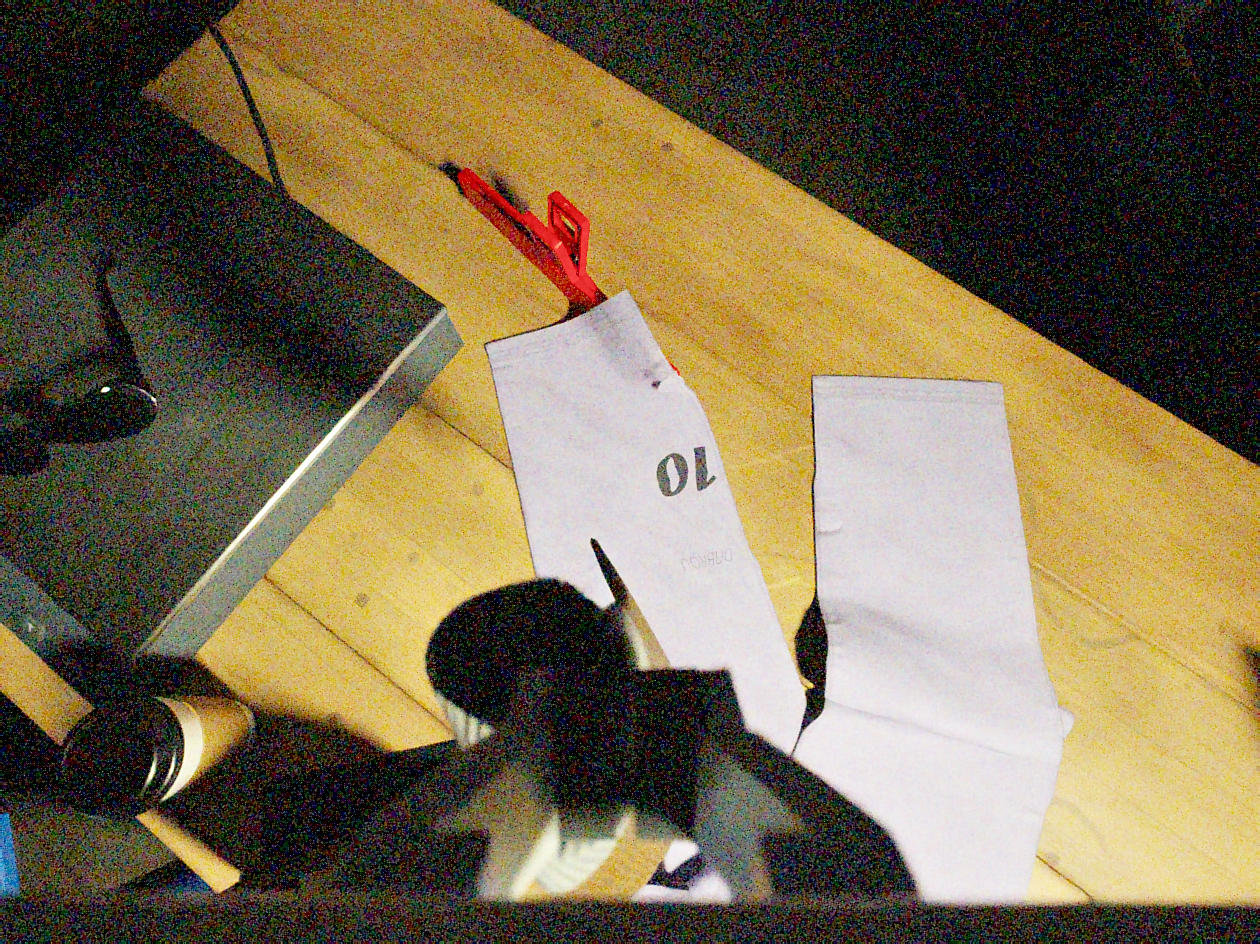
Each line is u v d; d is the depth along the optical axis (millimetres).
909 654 437
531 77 575
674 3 1664
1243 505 481
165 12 1432
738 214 541
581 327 507
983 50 1625
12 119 1587
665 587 465
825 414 496
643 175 551
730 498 481
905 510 478
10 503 413
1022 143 1559
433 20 591
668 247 534
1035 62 1616
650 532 475
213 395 430
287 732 446
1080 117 1576
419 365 470
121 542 407
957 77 1606
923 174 1540
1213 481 486
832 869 57
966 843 425
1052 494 484
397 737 445
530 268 530
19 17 1240
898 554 470
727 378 507
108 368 435
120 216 463
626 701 90
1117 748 442
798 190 547
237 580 440
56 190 468
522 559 474
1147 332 1441
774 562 472
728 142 1563
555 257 451
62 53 1326
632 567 469
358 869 57
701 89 1600
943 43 1630
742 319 519
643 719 80
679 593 464
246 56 582
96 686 416
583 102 569
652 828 83
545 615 124
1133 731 444
